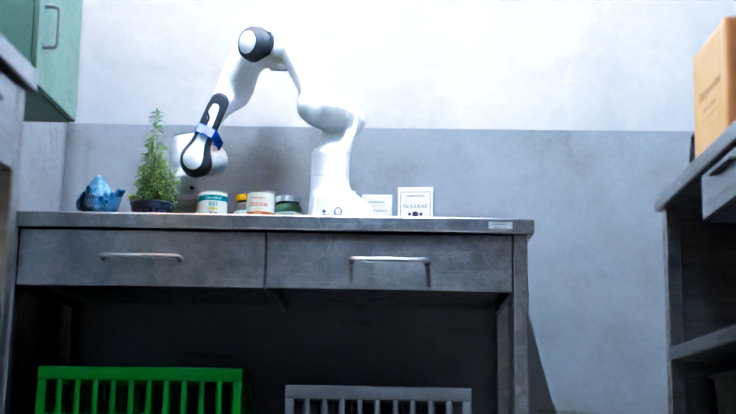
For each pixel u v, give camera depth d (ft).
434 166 12.854
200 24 13.204
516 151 12.863
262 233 10.656
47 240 10.690
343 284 10.557
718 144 8.333
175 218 10.645
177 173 12.429
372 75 13.055
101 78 13.118
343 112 11.387
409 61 13.074
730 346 8.525
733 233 10.236
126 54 13.161
